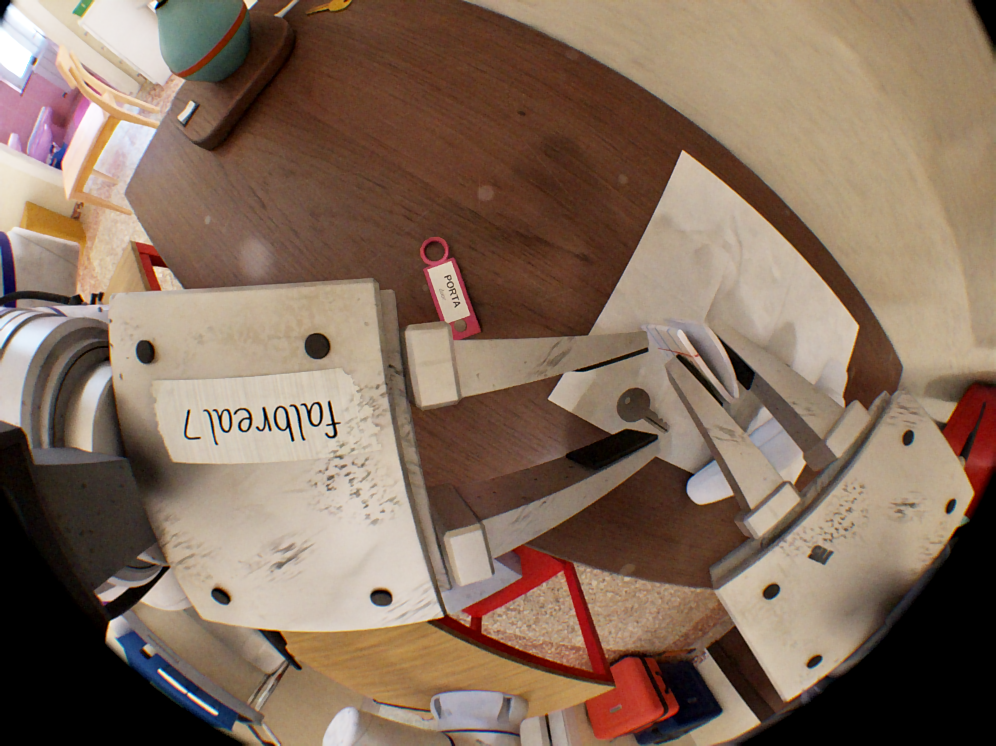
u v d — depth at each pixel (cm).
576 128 23.3
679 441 20.3
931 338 13.7
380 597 5.5
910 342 17.8
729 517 19.1
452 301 21.2
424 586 6.2
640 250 22.1
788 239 22.4
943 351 11.9
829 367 15.8
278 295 7.0
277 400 6.4
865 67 8.5
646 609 82.7
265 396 6.3
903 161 9.8
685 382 12.2
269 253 22.0
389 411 7.3
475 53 24.2
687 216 22.5
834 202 18.5
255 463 5.7
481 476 20.1
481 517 7.8
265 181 22.7
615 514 19.6
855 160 14.0
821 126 14.7
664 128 23.5
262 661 28.2
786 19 10.8
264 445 5.9
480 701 22.0
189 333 5.9
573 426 20.6
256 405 6.1
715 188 22.8
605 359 10.7
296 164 22.9
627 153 23.1
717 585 5.7
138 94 115.2
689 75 20.3
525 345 9.6
